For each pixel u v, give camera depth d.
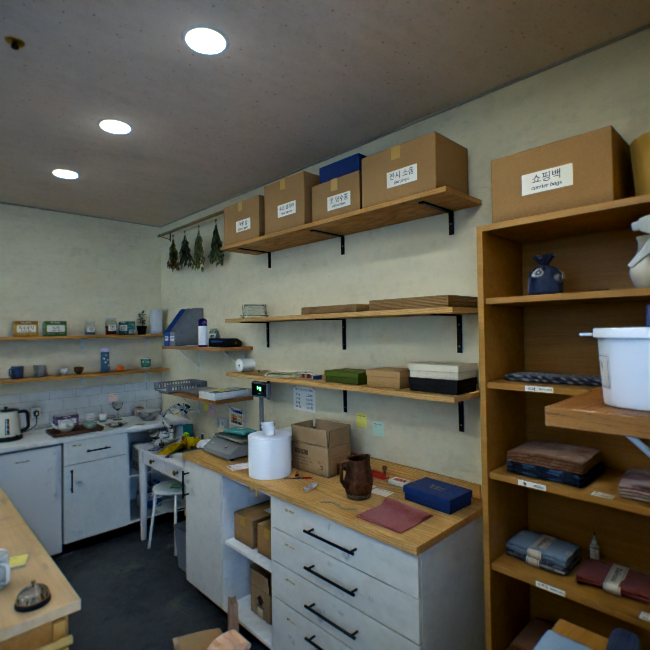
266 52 1.657
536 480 1.491
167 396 4.243
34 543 1.566
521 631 1.734
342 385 2.213
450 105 2.073
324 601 1.888
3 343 3.460
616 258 1.592
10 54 1.646
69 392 3.760
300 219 2.429
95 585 2.892
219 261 3.403
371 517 1.774
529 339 1.809
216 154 2.603
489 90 1.942
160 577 2.975
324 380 2.426
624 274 1.574
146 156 2.617
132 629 2.457
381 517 1.773
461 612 1.743
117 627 2.476
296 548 2.020
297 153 2.607
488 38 1.597
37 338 3.427
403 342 2.281
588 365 1.655
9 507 1.897
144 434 4.179
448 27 1.535
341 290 2.598
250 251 3.038
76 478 3.328
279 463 2.273
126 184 3.104
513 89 1.879
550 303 1.615
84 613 2.604
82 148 2.490
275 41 1.595
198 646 2.271
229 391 3.113
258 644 2.324
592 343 1.646
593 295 1.351
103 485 3.458
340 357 2.602
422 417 2.198
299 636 2.004
